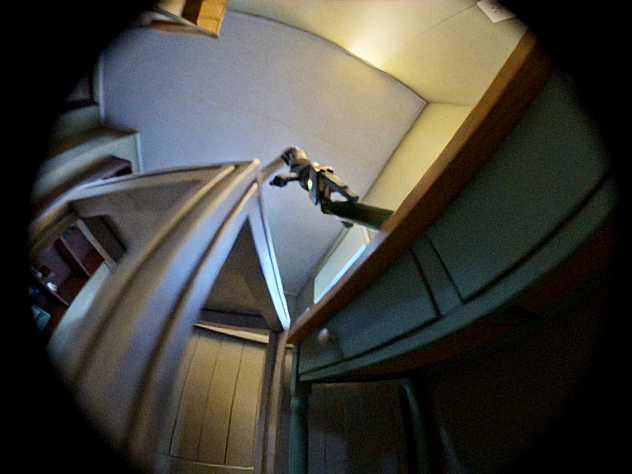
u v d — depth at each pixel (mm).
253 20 666
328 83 1048
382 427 478
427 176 175
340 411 484
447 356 406
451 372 483
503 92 91
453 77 532
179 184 143
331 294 319
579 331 188
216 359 449
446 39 327
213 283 331
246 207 163
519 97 89
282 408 429
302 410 365
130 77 715
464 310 132
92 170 720
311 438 388
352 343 266
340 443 400
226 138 1297
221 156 1407
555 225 73
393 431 474
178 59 753
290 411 431
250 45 800
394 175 1290
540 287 147
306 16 540
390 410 538
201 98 1020
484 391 351
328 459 350
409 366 446
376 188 1514
